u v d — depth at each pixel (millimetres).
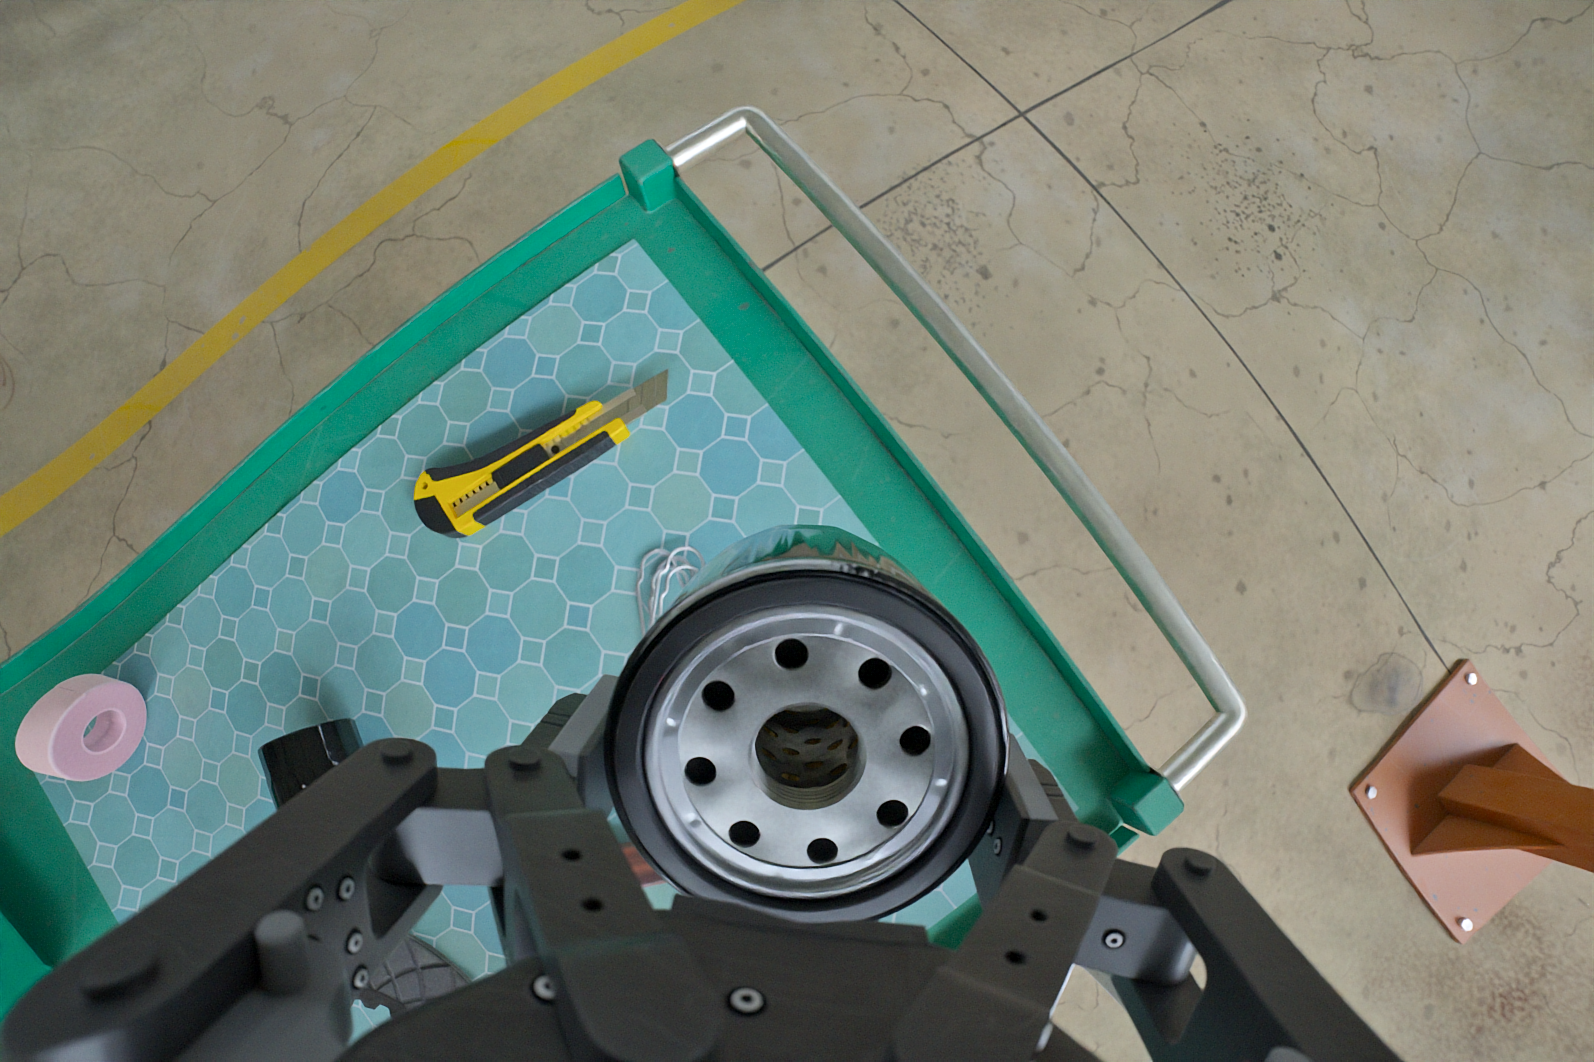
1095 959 101
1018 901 82
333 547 465
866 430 480
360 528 467
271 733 446
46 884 429
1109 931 100
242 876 68
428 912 431
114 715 423
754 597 118
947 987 64
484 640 457
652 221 501
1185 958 97
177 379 1295
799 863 128
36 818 436
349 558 464
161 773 440
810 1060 62
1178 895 94
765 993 71
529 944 86
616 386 481
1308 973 75
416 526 467
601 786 127
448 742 448
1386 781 1185
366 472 472
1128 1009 98
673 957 64
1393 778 1186
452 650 456
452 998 62
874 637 123
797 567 119
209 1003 57
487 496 457
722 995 70
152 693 448
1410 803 1179
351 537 466
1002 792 123
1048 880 87
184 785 439
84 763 398
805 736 169
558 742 117
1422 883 1156
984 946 73
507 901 88
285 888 68
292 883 70
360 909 82
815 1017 68
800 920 124
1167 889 97
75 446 1274
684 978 61
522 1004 63
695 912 84
